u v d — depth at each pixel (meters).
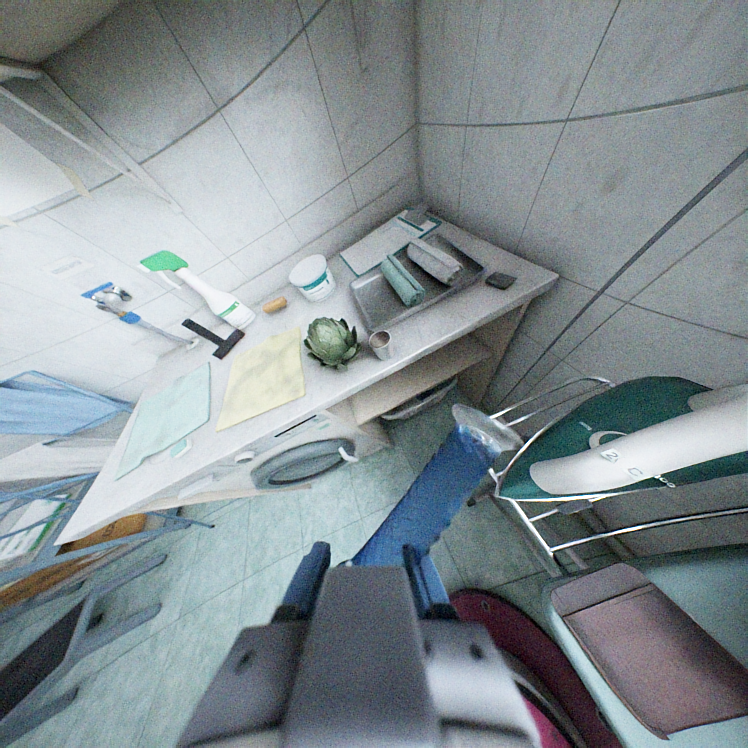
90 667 1.244
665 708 0.202
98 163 0.502
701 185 0.268
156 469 0.507
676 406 0.244
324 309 0.603
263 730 0.058
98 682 1.196
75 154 0.491
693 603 0.219
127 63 0.445
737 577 0.220
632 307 0.352
